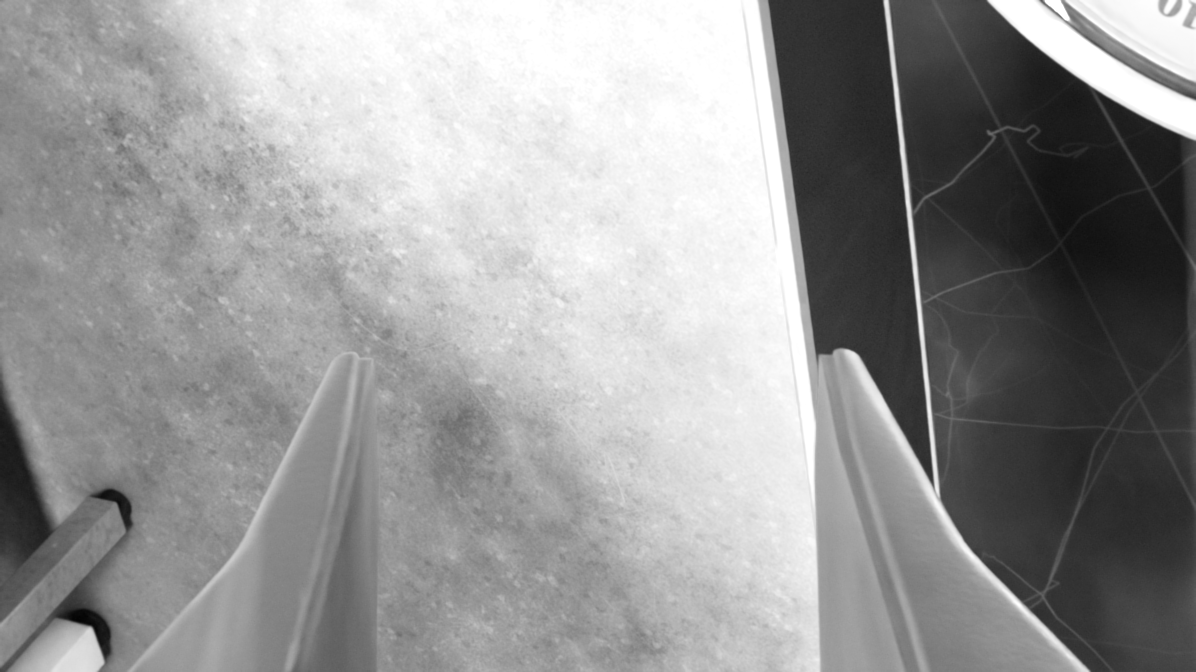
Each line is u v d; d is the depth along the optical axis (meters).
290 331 1.711
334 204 1.622
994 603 0.162
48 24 1.649
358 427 0.182
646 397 1.592
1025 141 0.363
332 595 0.167
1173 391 0.377
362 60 1.539
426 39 1.506
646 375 1.581
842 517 0.179
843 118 0.351
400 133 1.559
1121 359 0.378
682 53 1.424
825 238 0.351
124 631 2.013
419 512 1.757
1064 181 0.364
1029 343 0.384
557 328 1.594
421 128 1.549
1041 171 0.365
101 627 2.011
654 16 1.418
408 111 1.546
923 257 0.384
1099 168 0.360
